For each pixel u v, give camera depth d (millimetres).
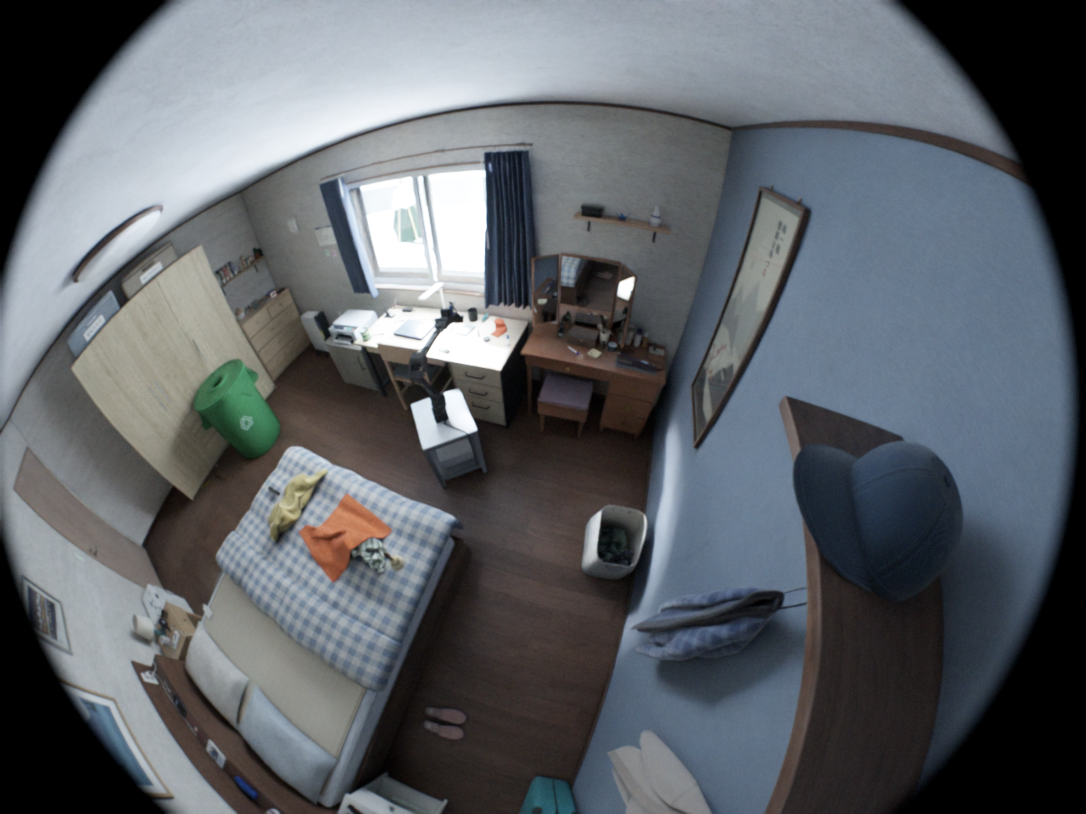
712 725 411
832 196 412
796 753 70
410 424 2740
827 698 92
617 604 1728
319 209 2165
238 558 1202
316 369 3318
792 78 216
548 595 1790
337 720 798
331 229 2318
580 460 2485
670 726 568
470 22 246
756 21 105
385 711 1002
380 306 2910
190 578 1434
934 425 185
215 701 540
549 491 2306
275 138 671
